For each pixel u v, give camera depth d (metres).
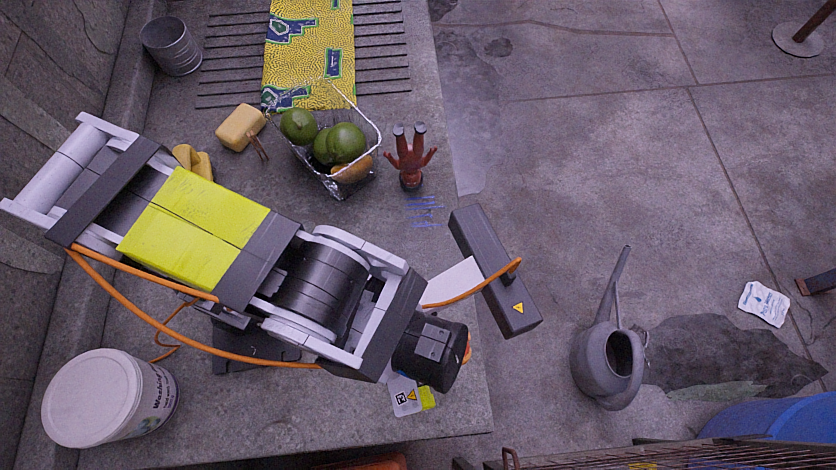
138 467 0.556
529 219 1.517
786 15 1.909
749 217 1.509
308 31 0.860
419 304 0.351
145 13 0.825
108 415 0.476
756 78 1.765
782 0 1.948
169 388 0.562
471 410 0.578
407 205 0.705
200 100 0.801
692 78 1.770
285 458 1.221
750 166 1.593
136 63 0.774
